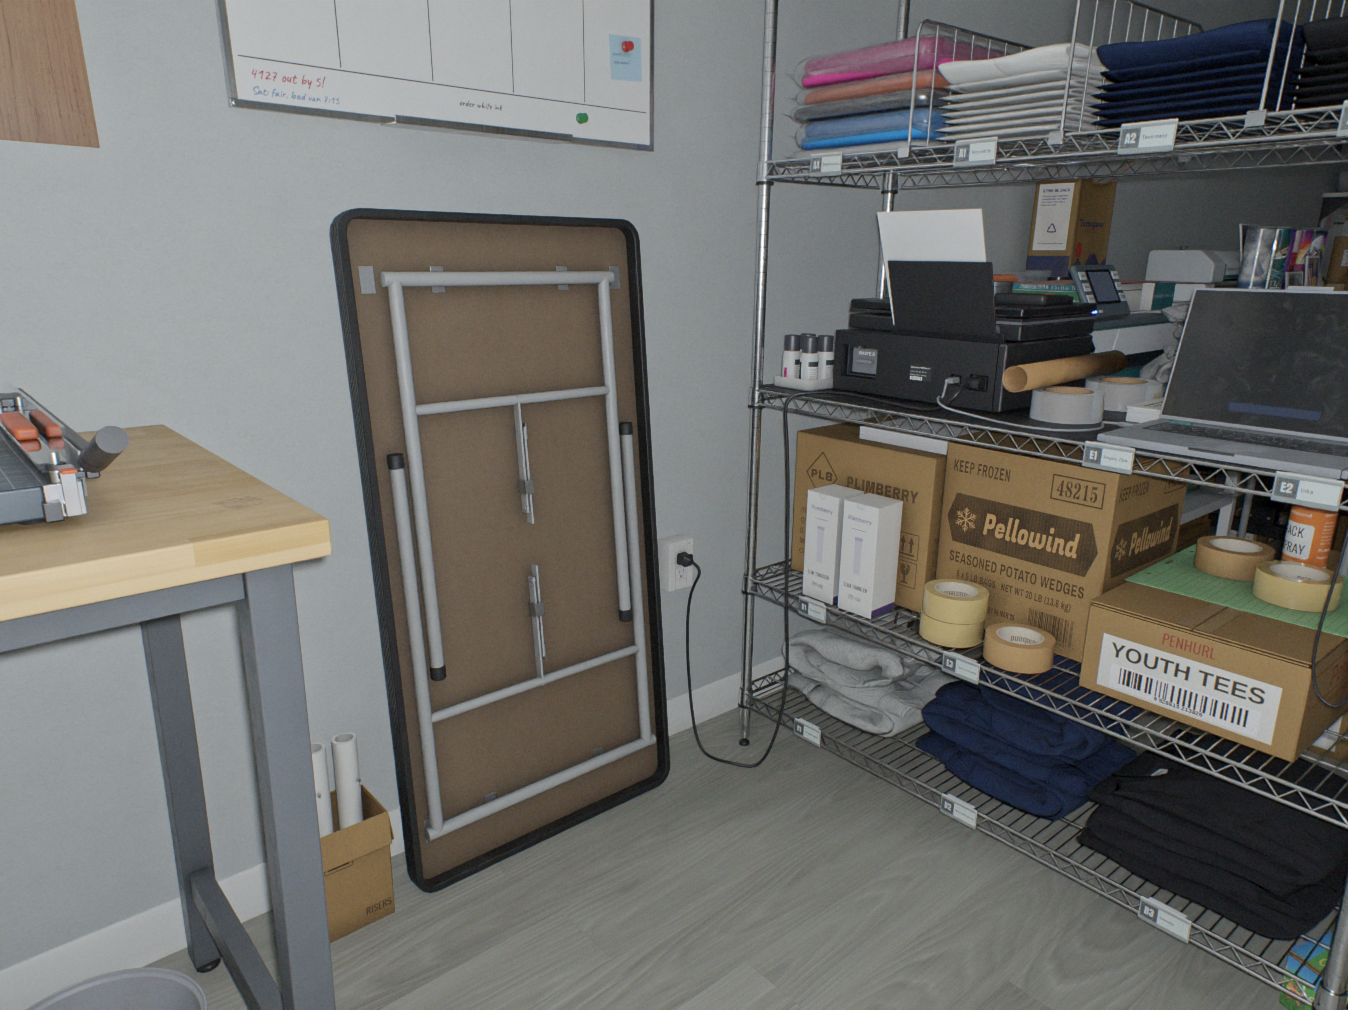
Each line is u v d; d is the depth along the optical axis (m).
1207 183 3.610
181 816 1.454
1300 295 1.456
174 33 1.310
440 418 1.641
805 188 2.187
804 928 1.646
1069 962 1.584
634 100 1.811
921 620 1.794
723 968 1.554
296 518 0.921
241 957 1.310
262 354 1.472
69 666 1.393
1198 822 1.501
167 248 1.357
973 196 2.634
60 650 1.381
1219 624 1.469
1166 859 1.544
